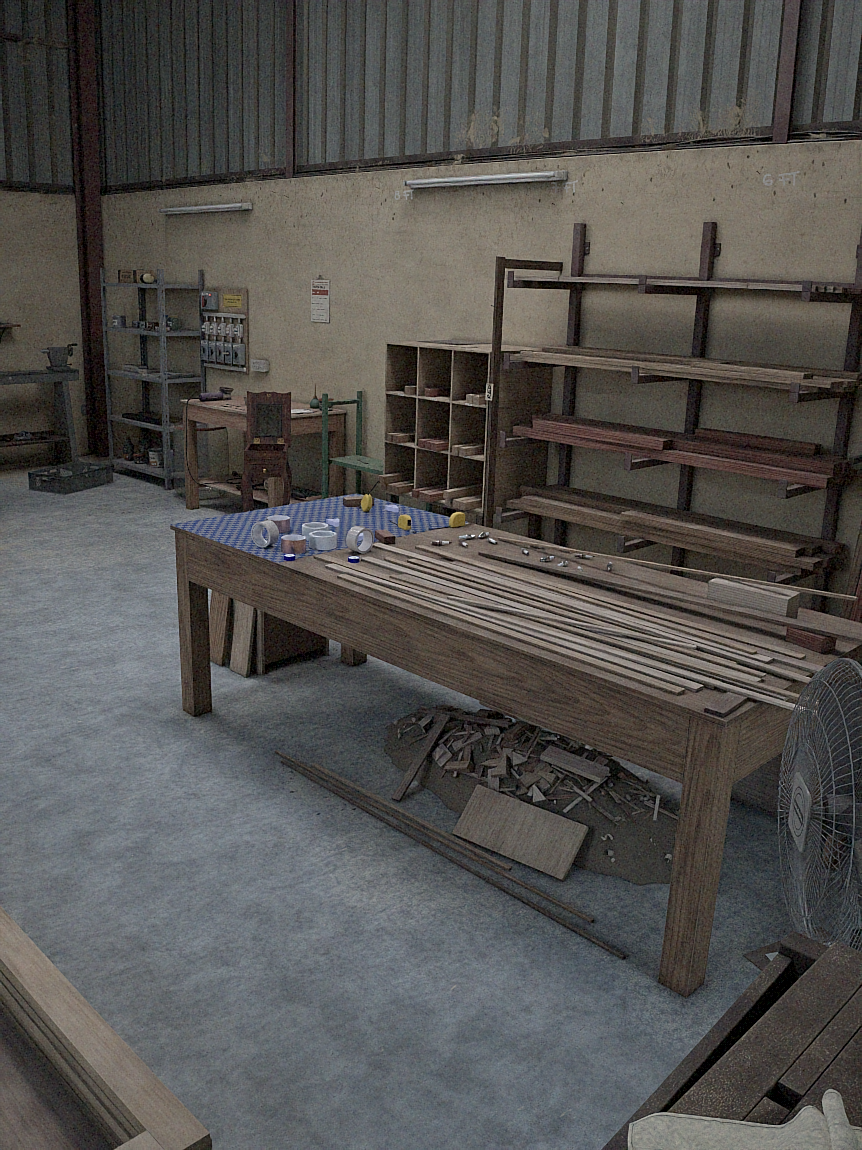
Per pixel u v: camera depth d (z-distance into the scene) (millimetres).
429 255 6363
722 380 4576
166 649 4853
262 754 3823
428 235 6338
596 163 5373
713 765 2380
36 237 8998
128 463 8866
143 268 8818
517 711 2808
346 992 2551
